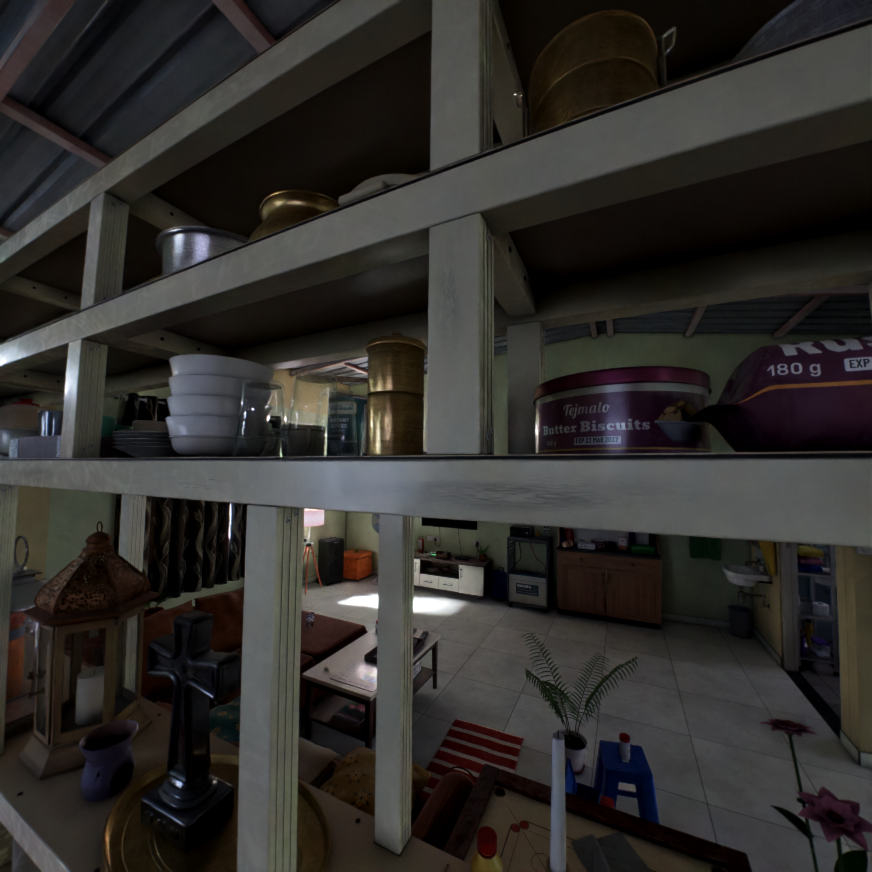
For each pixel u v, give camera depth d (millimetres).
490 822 1256
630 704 2913
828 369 219
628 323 4687
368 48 419
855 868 301
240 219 794
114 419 755
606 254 465
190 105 534
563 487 273
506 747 2448
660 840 1171
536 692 3078
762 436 235
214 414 536
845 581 2428
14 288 1015
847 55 216
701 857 1121
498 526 5598
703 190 353
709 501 234
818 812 298
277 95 474
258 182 689
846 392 215
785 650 3403
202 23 1481
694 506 237
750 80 237
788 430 227
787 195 356
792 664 3373
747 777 2187
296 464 391
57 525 3296
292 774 405
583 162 282
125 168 609
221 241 619
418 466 327
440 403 322
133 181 619
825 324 3899
